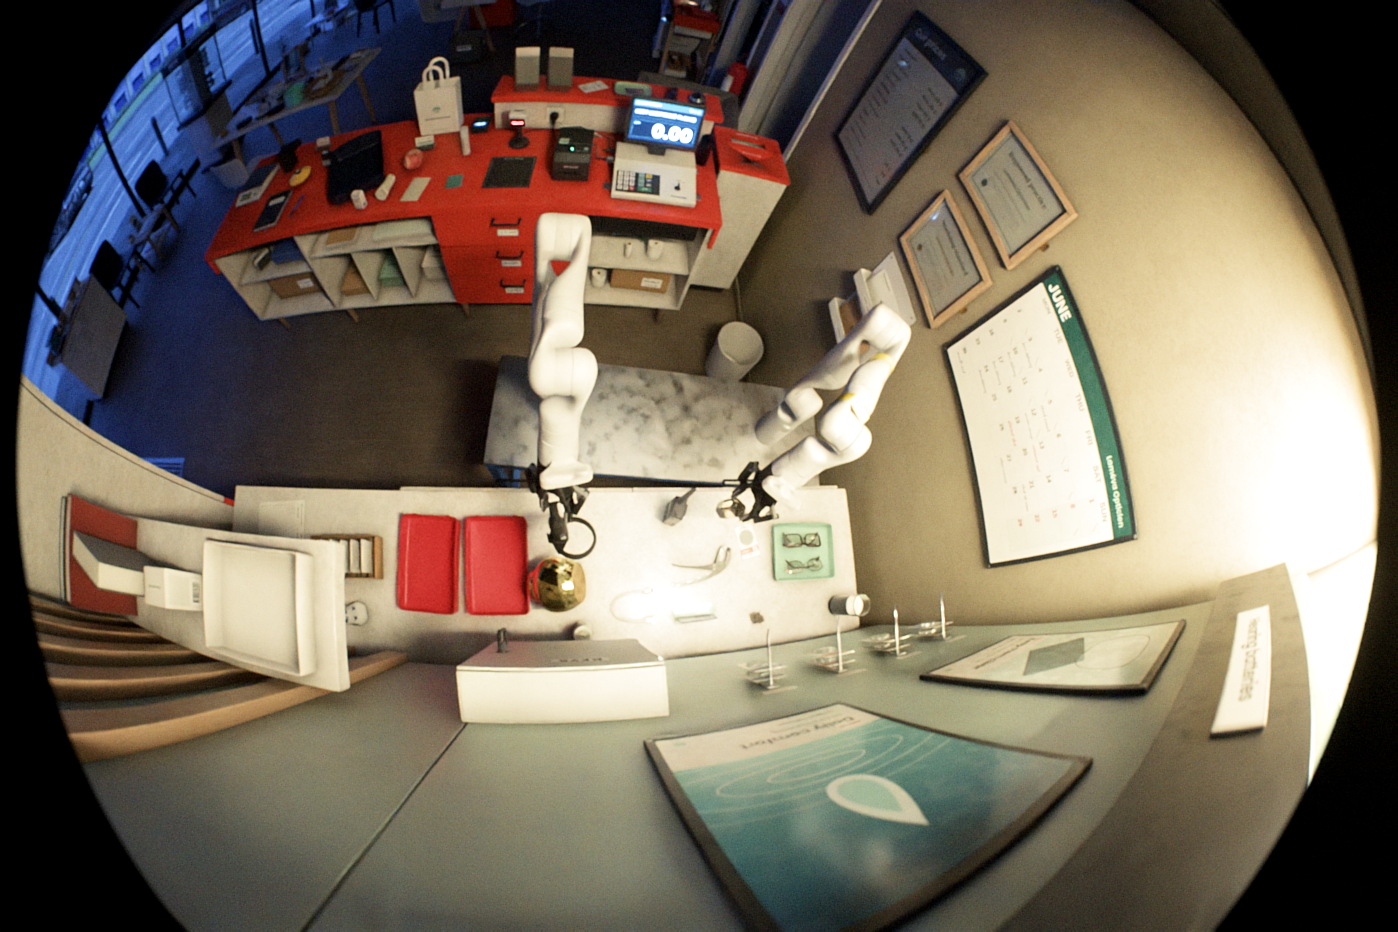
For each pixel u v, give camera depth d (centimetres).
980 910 9.9
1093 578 61.3
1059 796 15.4
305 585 42.0
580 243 70.9
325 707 39.0
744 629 119.2
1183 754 8.7
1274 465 20.1
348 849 13.7
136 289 107.4
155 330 122.2
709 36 278.0
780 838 21.5
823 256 164.8
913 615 116.7
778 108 231.7
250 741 20.3
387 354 191.7
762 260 223.5
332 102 152.7
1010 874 11.4
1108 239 52.2
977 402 94.7
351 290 164.4
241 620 37.2
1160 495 46.9
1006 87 64.4
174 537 33.7
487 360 207.9
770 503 91.4
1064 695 31.1
